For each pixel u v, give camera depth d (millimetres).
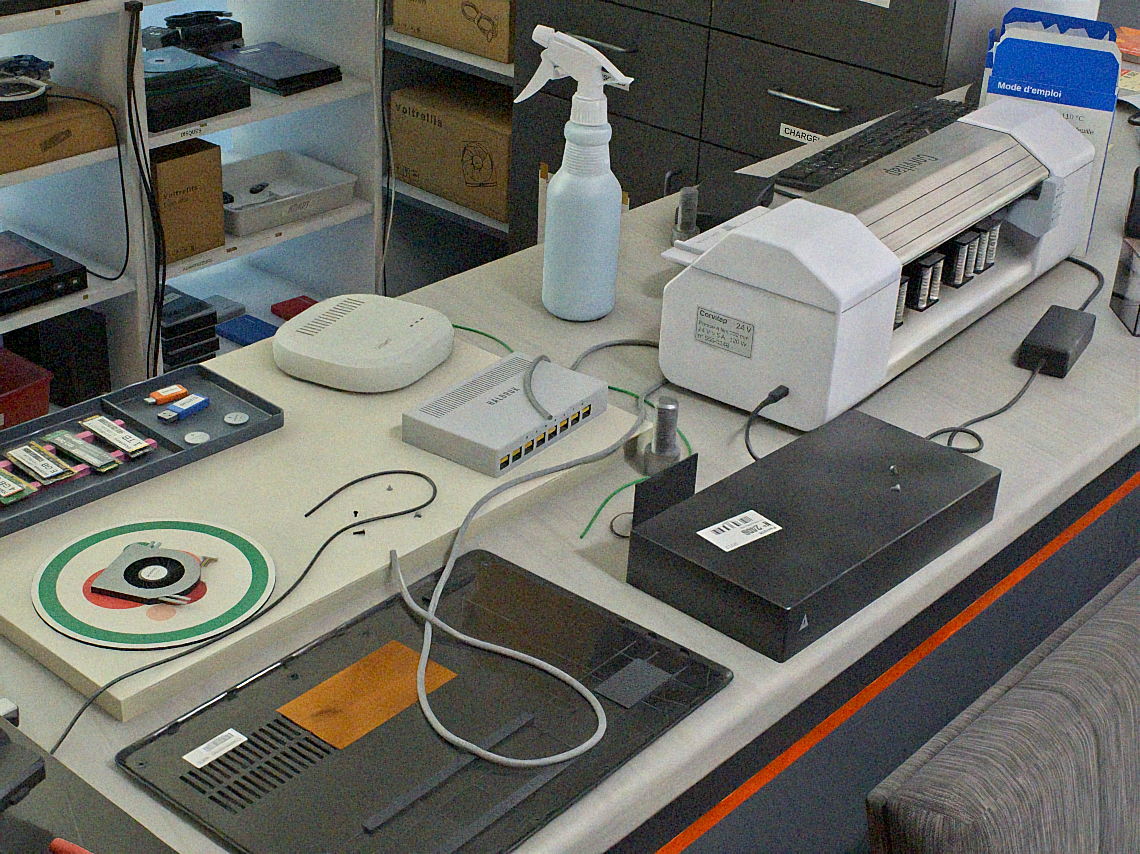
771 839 1437
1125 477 1822
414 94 3410
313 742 1096
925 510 1308
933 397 1586
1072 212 1825
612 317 1710
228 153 3225
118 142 2545
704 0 2749
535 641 1205
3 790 903
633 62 2887
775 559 1235
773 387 1498
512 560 1303
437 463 1393
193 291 3197
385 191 3454
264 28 3069
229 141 3385
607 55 2920
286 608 1200
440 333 1546
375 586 1256
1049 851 1302
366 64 2922
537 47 3019
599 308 1686
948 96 2451
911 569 1307
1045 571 1730
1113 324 1756
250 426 1406
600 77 1603
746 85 2749
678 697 1155
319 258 3178
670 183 2882
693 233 1869
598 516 1367
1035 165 1739
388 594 1254
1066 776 1317
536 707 1138
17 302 2541
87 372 2729
